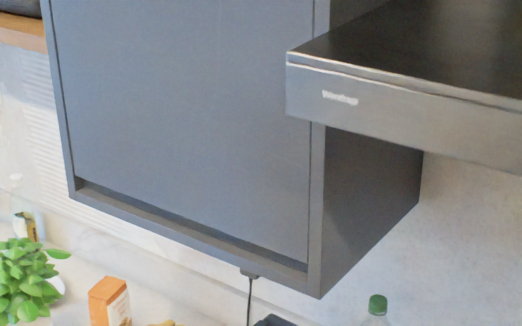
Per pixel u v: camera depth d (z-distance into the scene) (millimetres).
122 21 1106
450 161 1271
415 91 728
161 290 1866
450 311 1392
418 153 1269
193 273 1779
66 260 2010
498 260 1290
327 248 1060
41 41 1426
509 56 778
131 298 1858
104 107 1207
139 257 1867
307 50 802
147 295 1868
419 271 1399
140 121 1169
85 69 1199
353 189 1082
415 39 832
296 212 1049
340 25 884
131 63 1130
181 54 1062
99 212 1926
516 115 677
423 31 859
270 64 975
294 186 1032
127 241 1907
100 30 1142
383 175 1164
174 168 1164
